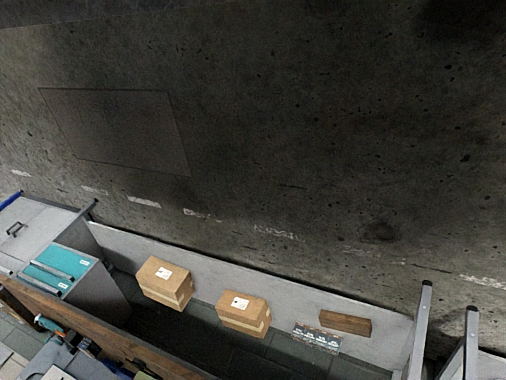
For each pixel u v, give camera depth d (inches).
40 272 85.24
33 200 123.93
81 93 73.82
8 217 119.04
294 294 74.65
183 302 94.04
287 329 87.68
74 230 110.34
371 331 68.41
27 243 105.77
